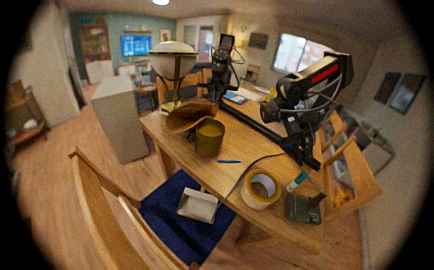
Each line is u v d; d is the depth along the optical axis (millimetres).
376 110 1161
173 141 465
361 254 434
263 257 602
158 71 407
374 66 1333
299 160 293
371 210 652
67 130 1153
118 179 906
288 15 2154
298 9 1724
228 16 2885
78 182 132
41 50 579
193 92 2567
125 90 794
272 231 248
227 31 3101
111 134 845
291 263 544
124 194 338
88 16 1763
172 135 492
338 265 437
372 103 1301
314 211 258
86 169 184
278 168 428
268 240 353
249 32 2976
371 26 894
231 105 836
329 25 1710
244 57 3427
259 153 484
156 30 3867
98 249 75
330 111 2518
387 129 847
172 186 567
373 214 599
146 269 108
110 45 2824
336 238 641
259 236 434
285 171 418
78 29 1734
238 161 424
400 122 639
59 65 915
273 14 2355
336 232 689
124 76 1133
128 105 847
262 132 601
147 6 2570
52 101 994
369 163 878
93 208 122
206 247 364
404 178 418
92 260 330
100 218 120
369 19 796
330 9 1198
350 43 1602
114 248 94
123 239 132
